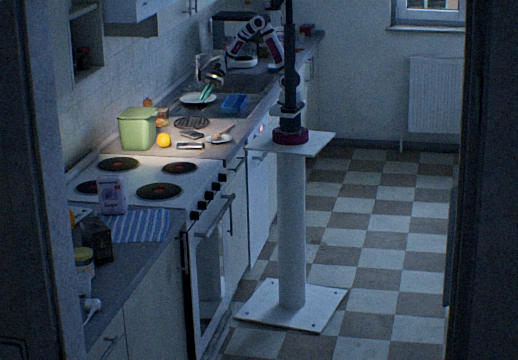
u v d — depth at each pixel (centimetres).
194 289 345.7
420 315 427.7
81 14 293.7
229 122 432.4
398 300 443.0
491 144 156.9
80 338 216.7
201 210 351.8
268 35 394.8
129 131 391.7
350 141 668.8
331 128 670.1
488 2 150.9
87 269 272.3
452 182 596.1
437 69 625.6
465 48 161.6
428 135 654.6
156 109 400.2
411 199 569.6
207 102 468.9
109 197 321.6
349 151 661.9
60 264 203.4
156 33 368.7
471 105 162.3
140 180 359.2
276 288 456.6
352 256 492.9
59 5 273.8
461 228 171.7
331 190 588.2
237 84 526.4
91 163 380.4
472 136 164.3
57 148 198.7
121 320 277.6
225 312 397.7
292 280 429.0
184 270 342.0
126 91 427.5
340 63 650.5
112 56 406.8
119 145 403.3
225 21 530.1
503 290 165.7
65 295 206.9
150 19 366.9
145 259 290.0
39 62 187.0
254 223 458.3
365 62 645.9
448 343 183.9
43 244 196.9
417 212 549.1
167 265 321.7
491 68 152.2
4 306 206.1
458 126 637.2
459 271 174.7
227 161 384.8
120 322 276.7
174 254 329.4
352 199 572.3
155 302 310.2
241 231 434.8
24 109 184.2
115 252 295.5
